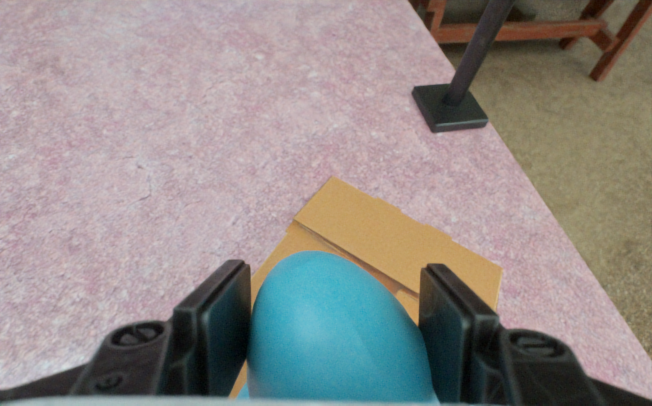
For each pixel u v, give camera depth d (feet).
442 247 0.836
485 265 0.823
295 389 0.276
